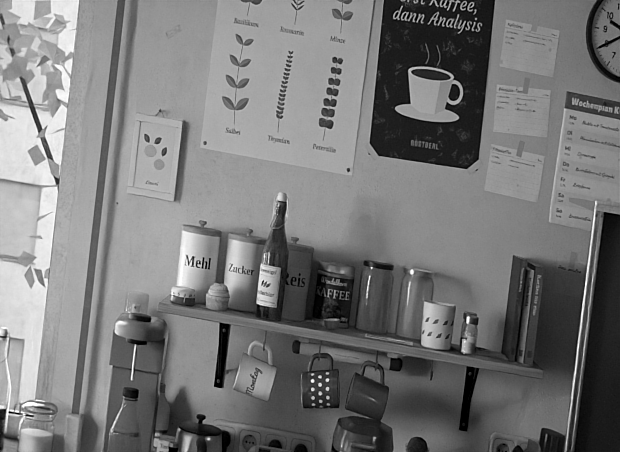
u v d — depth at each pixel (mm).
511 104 3686
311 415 3718
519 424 3714
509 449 3714
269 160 3696
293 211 3702
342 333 3498
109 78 3665
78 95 3759
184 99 3695
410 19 3681
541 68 3683
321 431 3719
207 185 3702
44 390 3785
